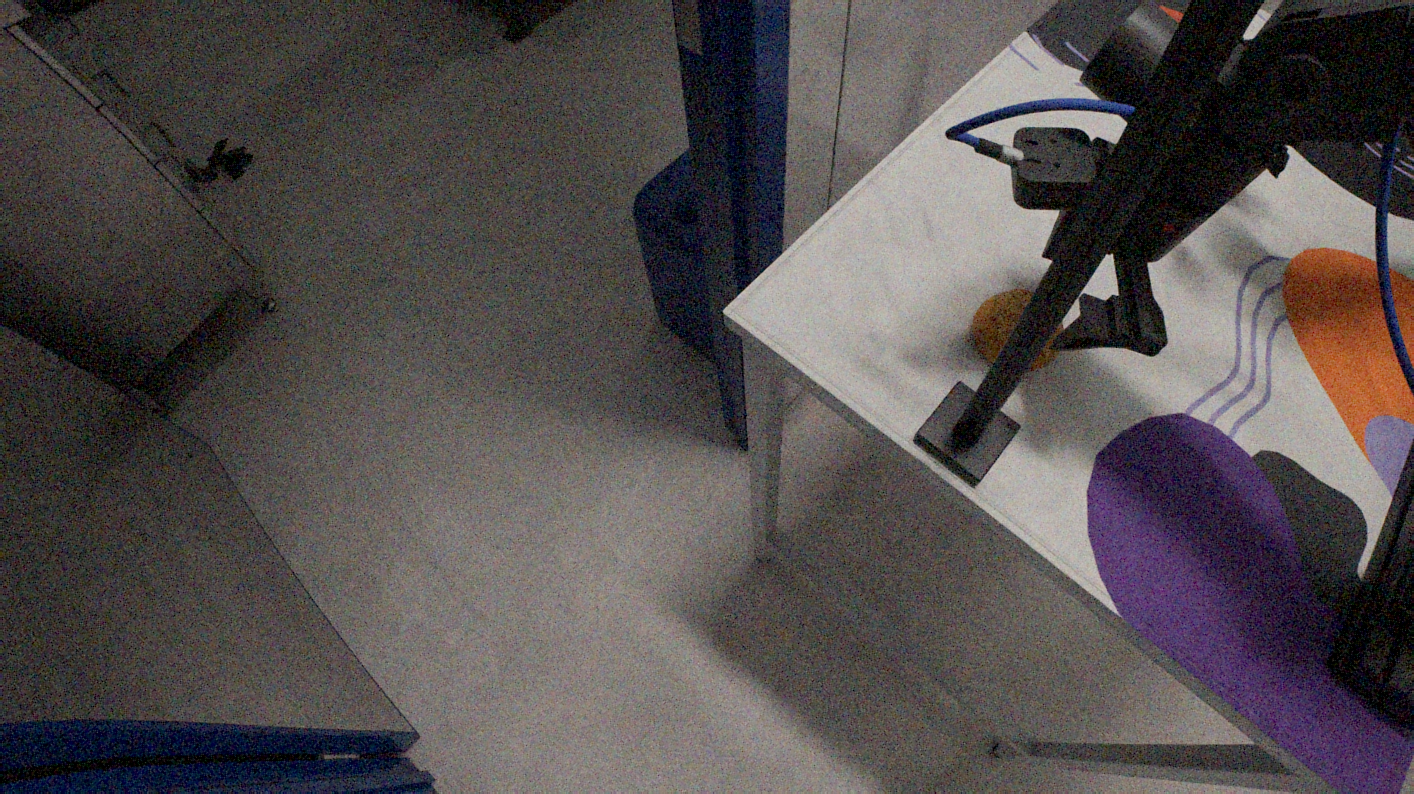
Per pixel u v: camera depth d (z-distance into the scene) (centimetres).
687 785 122.5
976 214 61.6
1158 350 41.1
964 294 58.1
